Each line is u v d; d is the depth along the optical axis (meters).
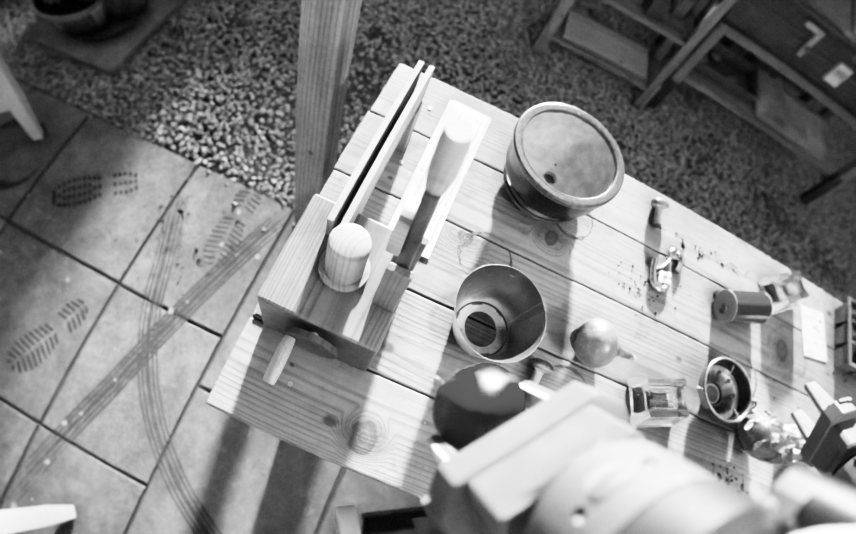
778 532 0.146
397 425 0.664
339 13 0.731
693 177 2.078
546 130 0.849
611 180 0.791
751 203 2.131
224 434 1.267
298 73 0.882
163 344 1.306
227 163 1.555
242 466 1.248
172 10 1.697
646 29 2.412
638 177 1.986
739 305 0.818
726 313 0.837
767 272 0.949
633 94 2.167
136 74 1.590
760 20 1.608
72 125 1.460
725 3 1.576
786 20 1.560
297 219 1.410
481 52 2.022
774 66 1.745
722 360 0.793
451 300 0.751
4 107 1.217
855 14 1.529
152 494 1.157
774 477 0.778
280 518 1.223
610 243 0.865
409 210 0.435
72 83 1.513
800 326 0.922
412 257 0.475
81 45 1.533
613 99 2.145
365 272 0.592
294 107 1.700
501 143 0.885
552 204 0.756
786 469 0.790
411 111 0.676
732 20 1.659
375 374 0.685
